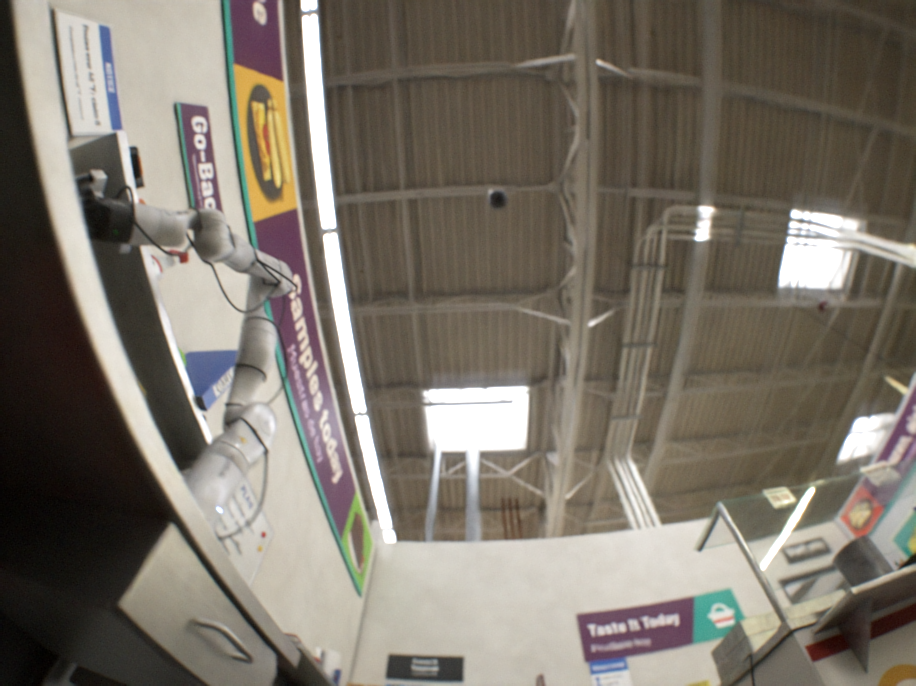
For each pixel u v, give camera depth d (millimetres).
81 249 299
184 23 1022
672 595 2872
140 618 331
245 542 1475
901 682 471
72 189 279
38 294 293
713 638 2423
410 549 3620
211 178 1336
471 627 2845
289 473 2017
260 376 852
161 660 365
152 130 989
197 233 660
